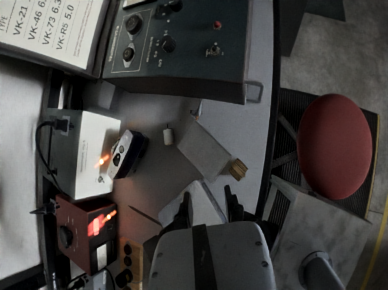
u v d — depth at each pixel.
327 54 0.808
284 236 0.461
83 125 0.374
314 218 0.420
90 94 0.568
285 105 0.965
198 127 0.364
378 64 0.626
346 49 0.736
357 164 0.411
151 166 0.462
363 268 0.709
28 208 0.530
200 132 0.363
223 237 0.134
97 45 0.380
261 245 0.119
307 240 0.428
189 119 0.414
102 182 0.468
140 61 0.322
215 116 0.387
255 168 0.354
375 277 0.652
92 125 0.399
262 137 0.345
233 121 0.371
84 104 0.583
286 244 0.457
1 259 0.415
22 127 0.475
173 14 0.289
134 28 0.312
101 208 0.451
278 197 1.004
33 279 0.500
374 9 0.573
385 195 0.651
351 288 0.741
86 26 0.339
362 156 0.401
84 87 0.584
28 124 0.495
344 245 0.370
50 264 0.540
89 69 0.381
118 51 0.348
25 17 0.221
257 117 0.348
